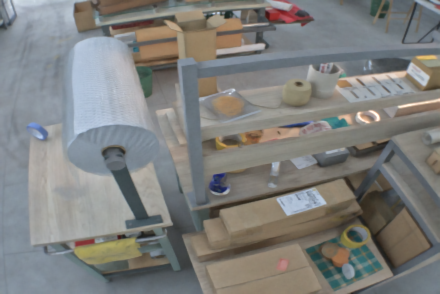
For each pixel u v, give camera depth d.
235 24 2.309
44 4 4.550
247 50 2.574
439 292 1.459
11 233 1.797
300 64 0.705
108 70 0.885
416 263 1.000
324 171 1.229
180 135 1.348
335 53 0.701
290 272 1.000
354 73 2.937
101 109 0.760
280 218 0.996
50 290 1.548
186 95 0.705
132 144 0.799
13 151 2.286
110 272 1.507
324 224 1.152
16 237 1.779
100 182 1.170
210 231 1.066
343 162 1.258
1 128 2.471
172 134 1.377
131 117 0.766
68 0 4.573
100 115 0.744
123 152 0.815
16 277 1.587
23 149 2.300
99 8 2.156
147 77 2.496
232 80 2.838
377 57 0.738
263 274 0.999
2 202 1.960
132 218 1.066
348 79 1.039
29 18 4.152
